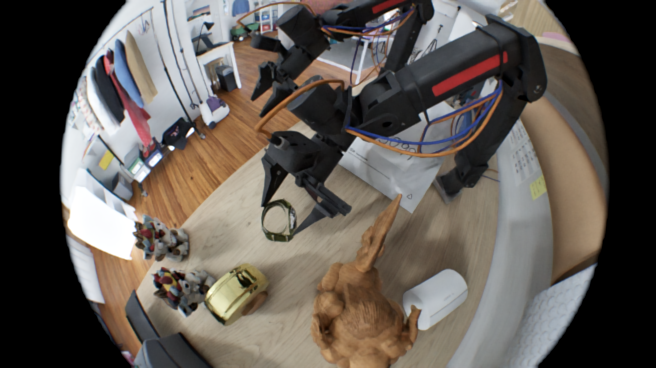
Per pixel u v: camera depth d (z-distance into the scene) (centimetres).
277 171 26.4
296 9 17.9
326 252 31.4
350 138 23.8
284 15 19.3
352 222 35.2
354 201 37.7
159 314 14.9
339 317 11.7
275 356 18.7
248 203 34.2
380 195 39.3
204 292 18.9
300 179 23.4
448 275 24.3
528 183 31.6
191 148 139.9
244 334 20.1
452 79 13.8
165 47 68.9
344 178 40.4
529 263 18.4
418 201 37.4
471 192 43.9
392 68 41.3
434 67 13.7
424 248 33.6
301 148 16.3
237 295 16.1
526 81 8.7
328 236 33.1
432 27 227.8
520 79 10.2
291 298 25.9
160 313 15.2
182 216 104.8
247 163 39.2
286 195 36.4
